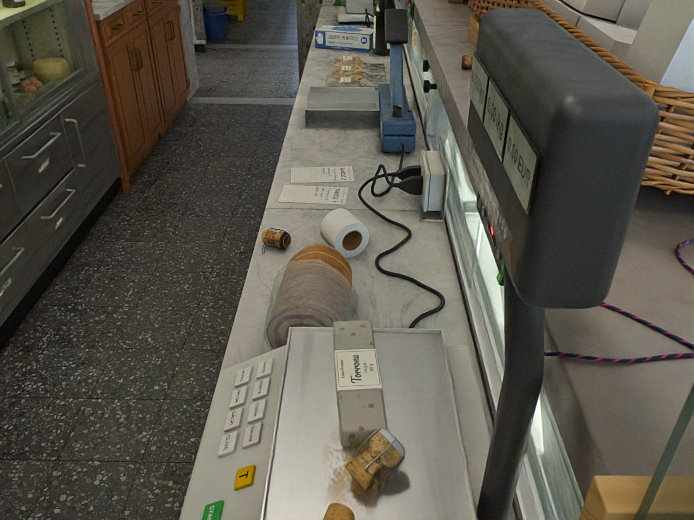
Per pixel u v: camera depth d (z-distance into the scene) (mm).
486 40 417
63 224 2553
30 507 1658
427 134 1538
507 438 459
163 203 3160
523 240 319
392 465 524
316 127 1600
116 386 2046
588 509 298
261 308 942
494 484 492
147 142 3515
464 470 543
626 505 279
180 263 2683
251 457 599
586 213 293
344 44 2265
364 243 1065
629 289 535
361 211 1210
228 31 6476
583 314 505
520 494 662
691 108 551
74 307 2410
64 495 1691
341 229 1027
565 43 349
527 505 651
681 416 237
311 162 1409
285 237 1066
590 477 397
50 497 1685
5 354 2176
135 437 1864
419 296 971
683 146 597
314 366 659
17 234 2206
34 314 2371
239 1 6842
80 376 2085
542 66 313
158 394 2016
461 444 564
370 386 599
